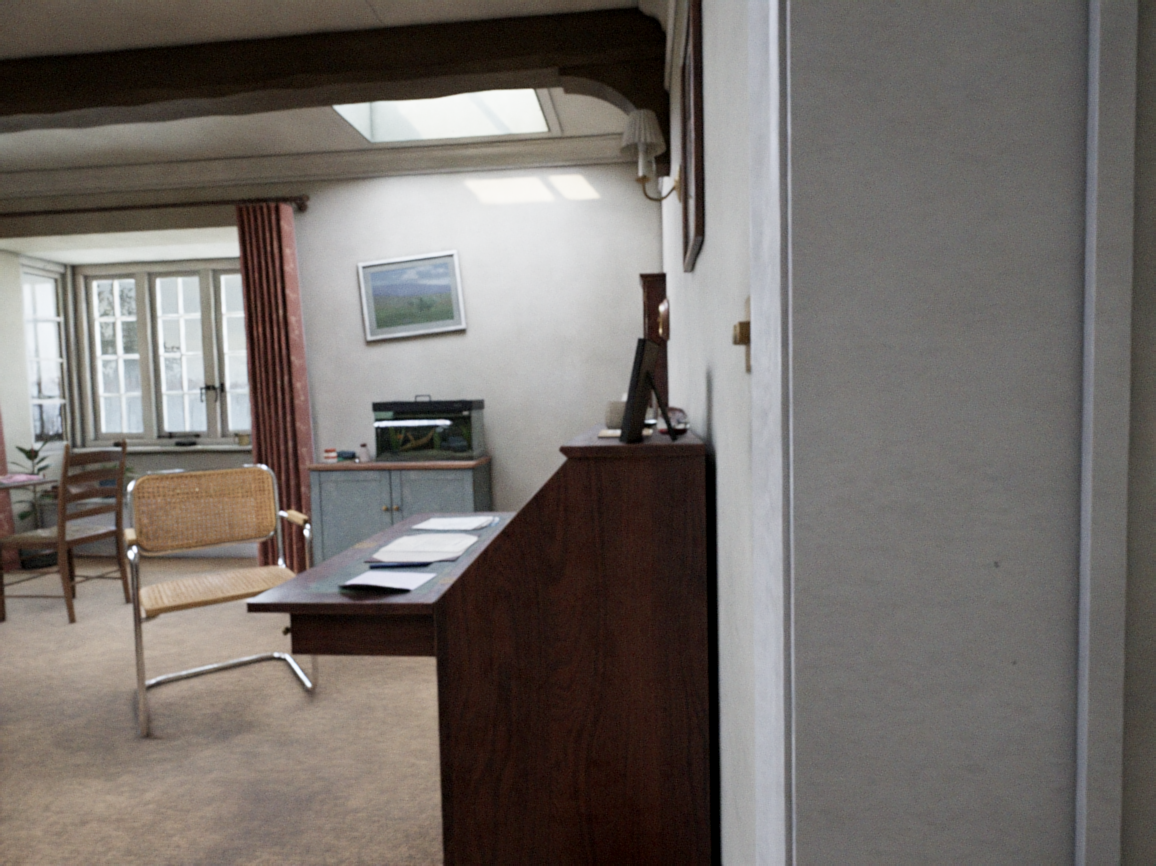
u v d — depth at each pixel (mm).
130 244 4830
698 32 1289
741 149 813
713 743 1342
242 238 4237
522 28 2766
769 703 615
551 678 1225
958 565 555
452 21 2787
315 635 1291
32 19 2700
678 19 2075
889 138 542
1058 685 553
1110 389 525
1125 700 549
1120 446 527
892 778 571
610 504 1196
